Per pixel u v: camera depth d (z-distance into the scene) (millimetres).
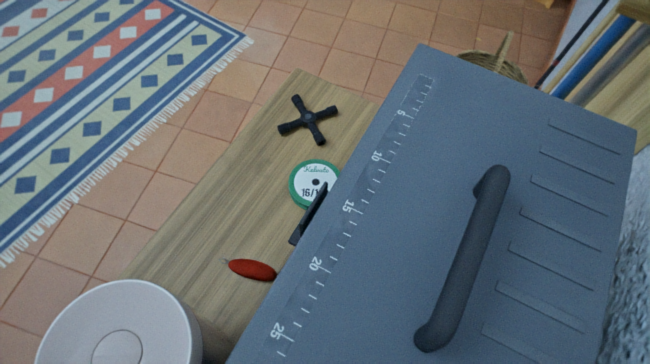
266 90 1622
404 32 1819
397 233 290
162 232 462
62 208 1342
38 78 1602
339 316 261
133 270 440
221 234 464
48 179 1388
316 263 277
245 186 495
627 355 349
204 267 445
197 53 1700
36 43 1693
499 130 338
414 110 344
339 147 528
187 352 244
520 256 285
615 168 325
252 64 1687
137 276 437
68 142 1464
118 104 1555
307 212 319
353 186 307
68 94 1569
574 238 292
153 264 444
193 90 1607
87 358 244
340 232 288
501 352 254
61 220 1323
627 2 392
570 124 345
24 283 1219
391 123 336
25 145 1450
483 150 328
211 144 1489
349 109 559
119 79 1616
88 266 1253
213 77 1645
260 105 1587
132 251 1283
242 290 435
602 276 281
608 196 312
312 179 487
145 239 1304
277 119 546
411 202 302
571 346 257
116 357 245
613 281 428
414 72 366
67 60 1654
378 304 265
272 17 1830
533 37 1844
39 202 1346
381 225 292
